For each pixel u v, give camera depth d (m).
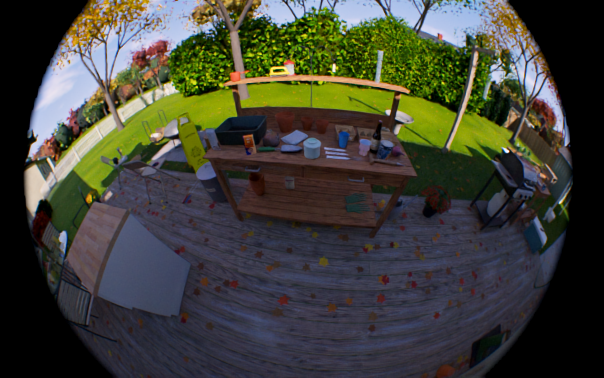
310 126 1.290
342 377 0.574
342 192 1.690
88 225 0.529
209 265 1.336
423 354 0.543
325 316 1.015
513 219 1.178
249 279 1.266
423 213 1.652
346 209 1.521
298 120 1.447
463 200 1.723
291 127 1.292
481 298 0.679
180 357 0.571
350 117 1.334
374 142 1.007
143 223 1.622
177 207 1.863
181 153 2.867
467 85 1.588
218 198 1.894
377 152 1.074
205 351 0.696
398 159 1.013
